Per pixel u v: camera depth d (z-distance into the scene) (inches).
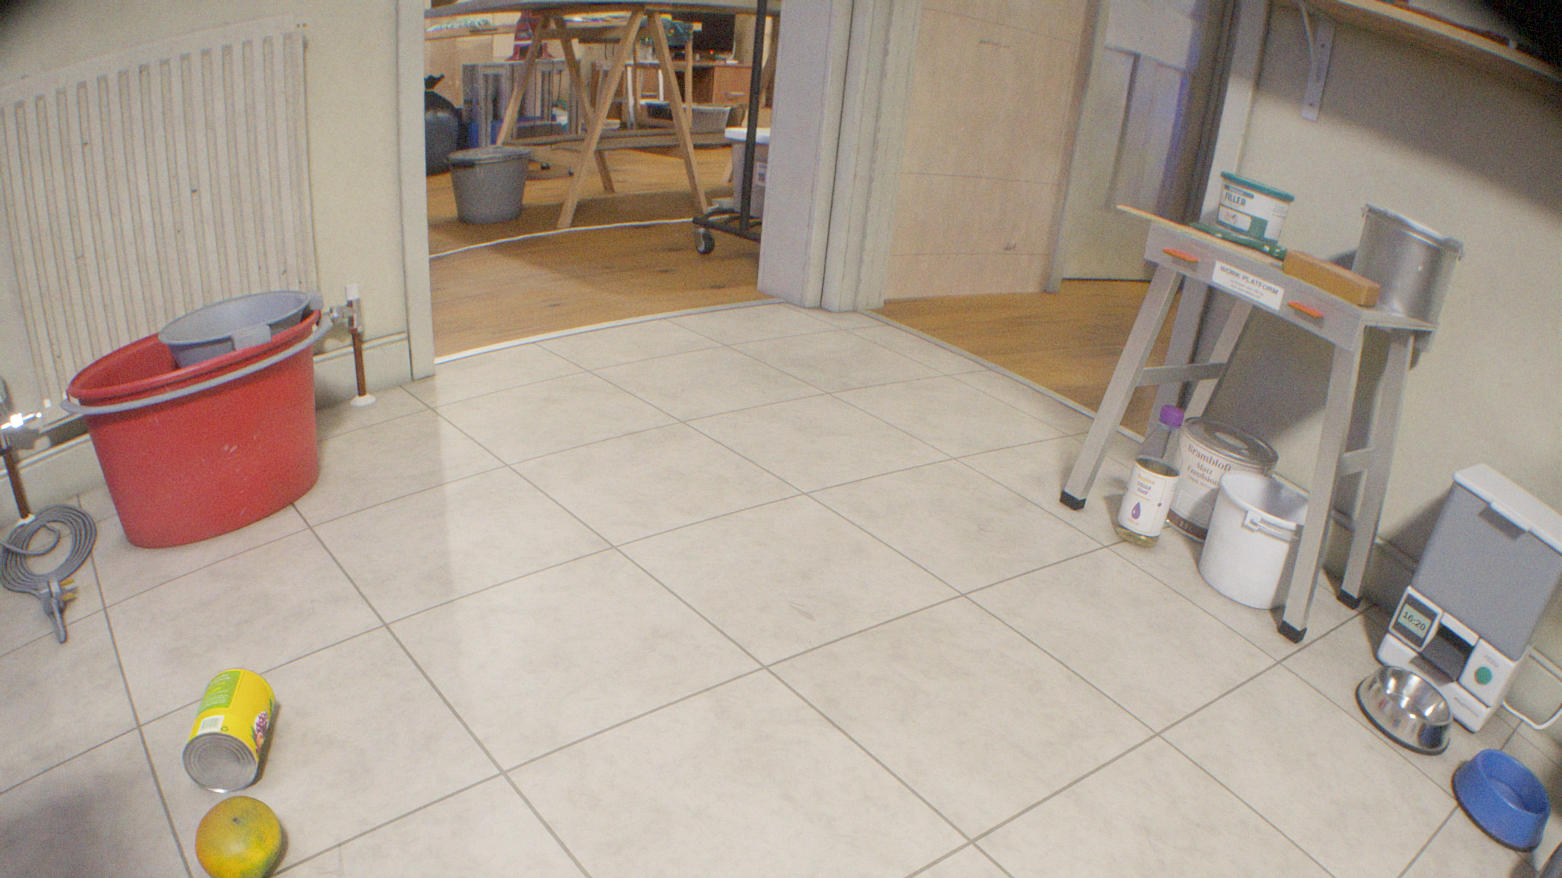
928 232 81.56
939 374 69.98
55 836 33.01
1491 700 42.56
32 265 39.26
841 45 61.21
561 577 45.90
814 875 34.30
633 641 42.65
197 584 44.94
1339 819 38.63
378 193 52.60
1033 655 44.28
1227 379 54.95
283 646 41.44
